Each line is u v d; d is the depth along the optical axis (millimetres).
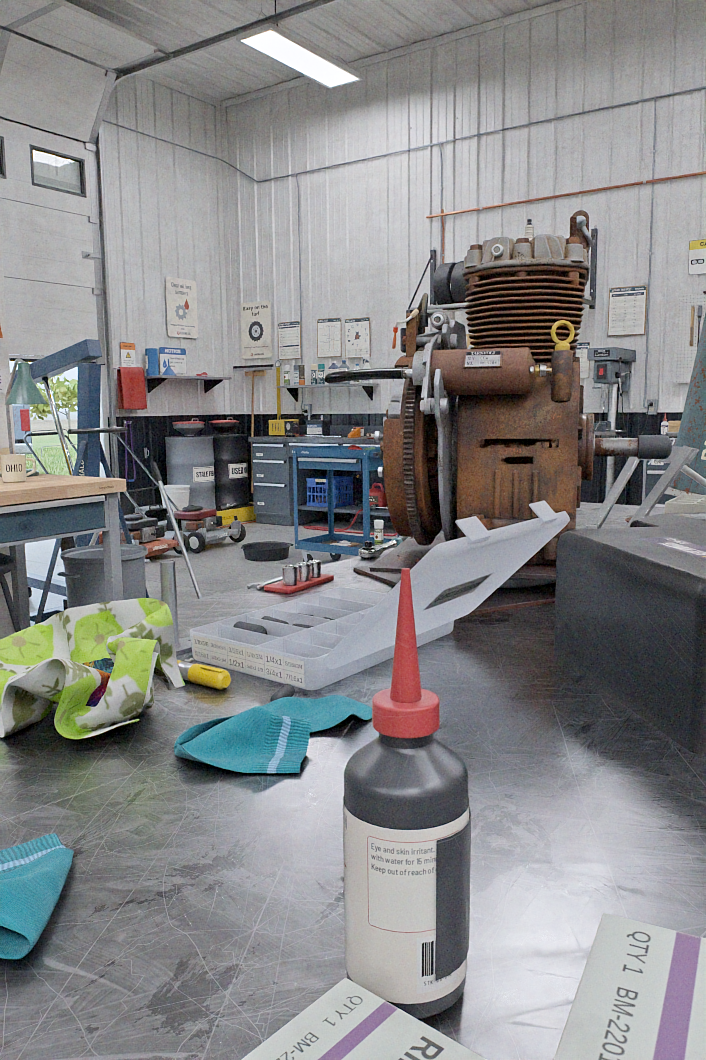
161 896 422
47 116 6756
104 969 367
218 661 790
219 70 7735
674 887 424
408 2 6460
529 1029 328
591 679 740
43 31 6170
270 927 396
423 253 7407
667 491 3126
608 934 239
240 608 1028
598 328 6605
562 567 793
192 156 8242
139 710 631
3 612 3360
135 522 6169
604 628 712
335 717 644
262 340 8576
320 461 5701
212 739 588
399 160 7426
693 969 224
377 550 1355
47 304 6964
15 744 616
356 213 7756
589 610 739
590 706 681
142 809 514
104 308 7452
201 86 8125
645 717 649
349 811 334
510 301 1057
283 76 7896
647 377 6437
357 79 6950
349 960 345
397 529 1141
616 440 1104
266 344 8553
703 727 582
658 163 6184
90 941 386
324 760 583
